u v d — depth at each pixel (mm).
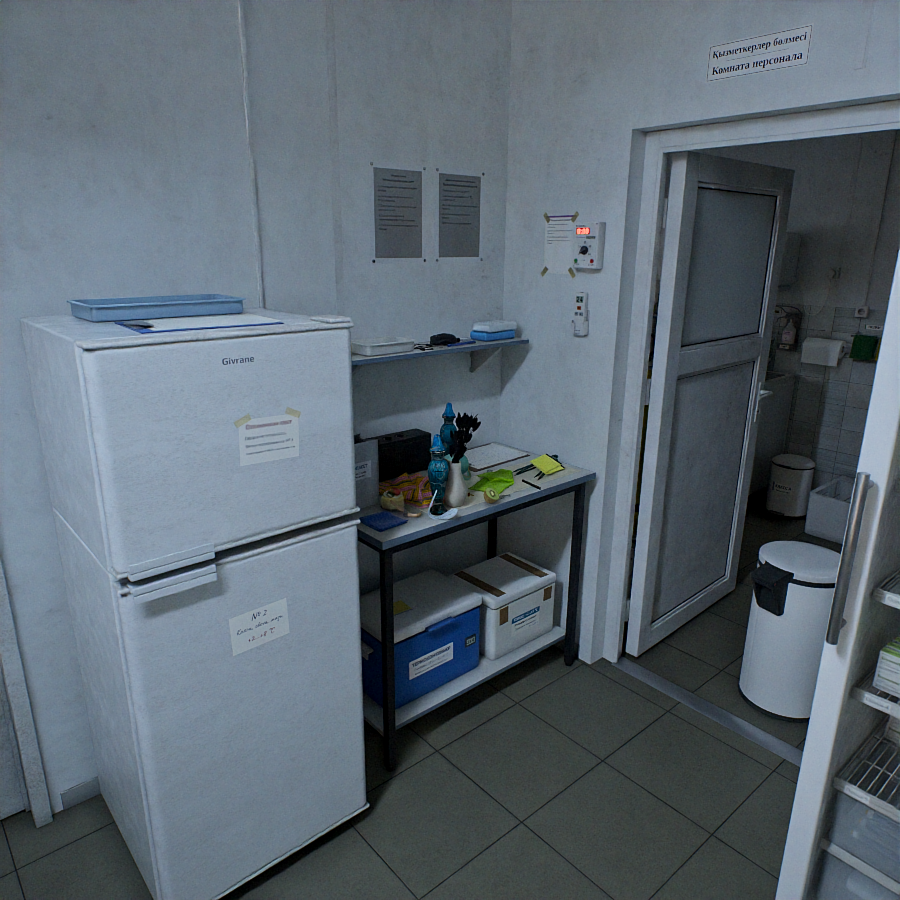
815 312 4400
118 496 1386
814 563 2443
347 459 1734
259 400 1540
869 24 1728
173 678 1556
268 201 2116
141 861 1819
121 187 1844
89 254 1830
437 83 2418
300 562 1711
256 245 2112
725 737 2456
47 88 1689
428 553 2915
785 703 2529
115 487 1379
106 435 1346
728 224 2663
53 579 1955
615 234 2401
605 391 2558
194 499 1492
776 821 2100
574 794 2198
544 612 2800
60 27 1678
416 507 2262
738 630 3137
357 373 2474
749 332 2996
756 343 3024
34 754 2001
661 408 2589
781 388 4499
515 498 2350
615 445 2633
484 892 1864
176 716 1583
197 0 1862
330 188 2242
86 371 1310
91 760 2150
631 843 2020
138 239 1900
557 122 2498
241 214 2071
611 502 2704
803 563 2443
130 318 1662
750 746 2413
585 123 2410
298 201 2180
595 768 2307
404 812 2124
